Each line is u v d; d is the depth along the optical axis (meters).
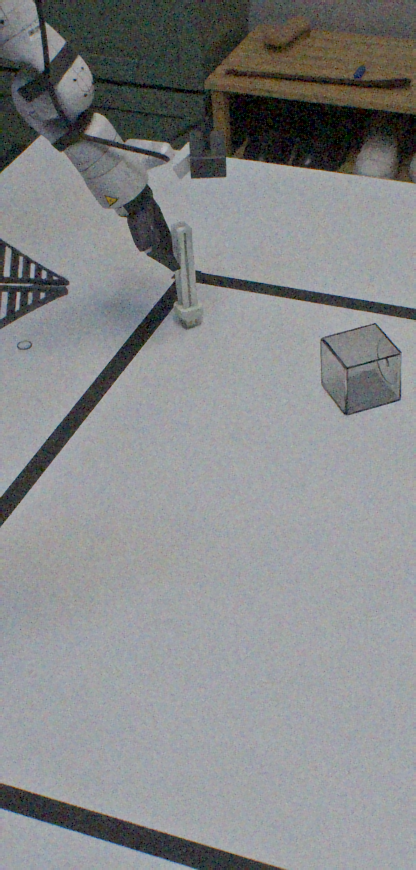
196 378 2.033
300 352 2.065
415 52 3.427
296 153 3.458
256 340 2.095
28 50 1.816
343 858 1.410
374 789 1.471
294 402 1.976
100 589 1.720
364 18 3.533
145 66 3.491
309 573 1.718
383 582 1.698
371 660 1.606
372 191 2.404
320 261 2.248
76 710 1.578
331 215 2.353
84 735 1.550
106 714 1.571
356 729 1.532
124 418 1.973
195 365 2.057
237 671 1.606
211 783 1.490
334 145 3.448
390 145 3.402
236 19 3.561
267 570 1.726
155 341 2.110
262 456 1.891
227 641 1.642
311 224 2.335
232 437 1.926
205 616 1.675
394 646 1.619
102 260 2.292
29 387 2.043
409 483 1.831
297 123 3.571
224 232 2.334
